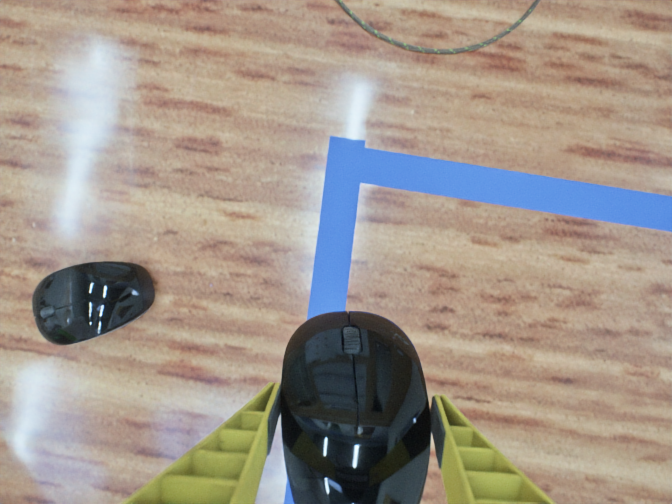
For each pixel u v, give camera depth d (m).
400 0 0.428
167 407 0.401
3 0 0.415
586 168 0.425
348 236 0.414
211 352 0.405
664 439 0.414
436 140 0.422
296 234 0.413
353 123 0.420
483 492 0.147
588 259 0.420
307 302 0.410
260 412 0.173
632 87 0.431
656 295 0.421
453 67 0.426
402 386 0.191
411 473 0.176
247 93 0.418
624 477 0.411
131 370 0.401
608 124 0.428
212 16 0.421
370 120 0.421
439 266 0.416
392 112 0.422
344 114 0.420
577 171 0.425
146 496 0.131
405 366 0.200
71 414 0.398
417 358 0.207
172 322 0.405
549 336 0.415
